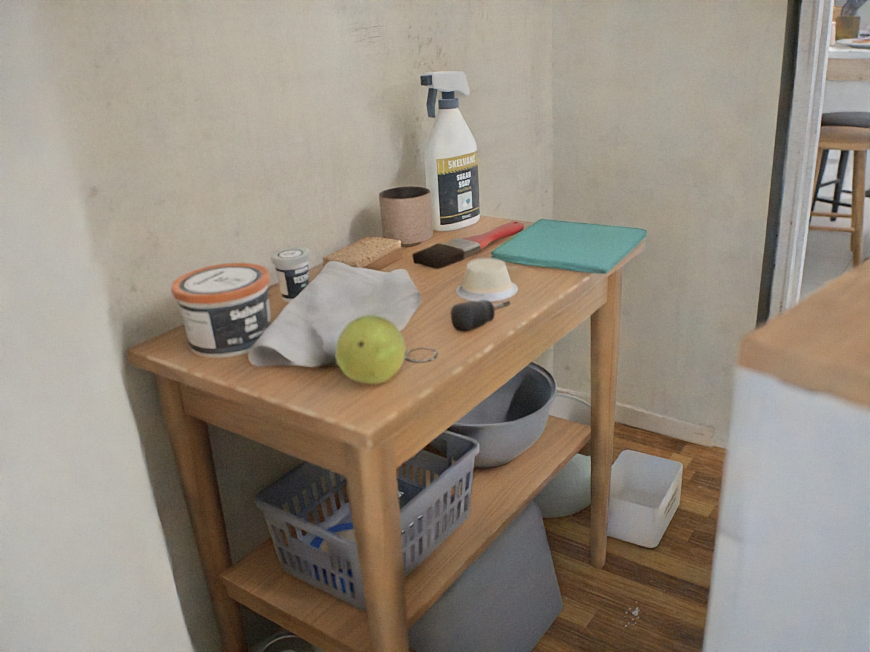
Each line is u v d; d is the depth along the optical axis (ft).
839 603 1.586
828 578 1.589
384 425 2.438
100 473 1.555
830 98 12.807
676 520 5.075
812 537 1.590
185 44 3.103
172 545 3.529
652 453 5.801
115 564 1.623
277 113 3.562
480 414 4.503
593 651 4.127
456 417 2.994
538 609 4.193
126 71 2.918
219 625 3.692
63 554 1.517
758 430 1.624
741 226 5.145
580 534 5.013
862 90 12.486
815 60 4.547
